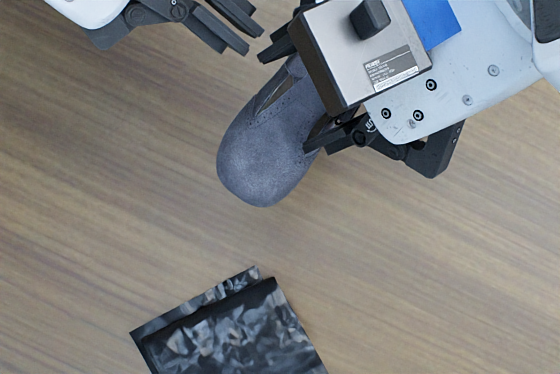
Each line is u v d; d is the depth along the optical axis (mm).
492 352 632
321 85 271
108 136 638
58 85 639
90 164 637
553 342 632
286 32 401
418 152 372
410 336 632
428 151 367
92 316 632
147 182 636
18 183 636
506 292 634
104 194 636
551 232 636
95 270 633
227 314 612
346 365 631
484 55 300
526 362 632
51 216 635
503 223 636
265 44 641
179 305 631
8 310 632
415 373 631
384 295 633
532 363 632
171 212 635
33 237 634
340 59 259
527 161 638
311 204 636
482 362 632
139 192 636
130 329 631
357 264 634
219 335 608
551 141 639
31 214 635
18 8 642
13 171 636
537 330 633
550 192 637
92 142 637
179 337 610
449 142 357
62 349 631
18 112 638
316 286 634
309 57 269
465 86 313
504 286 634
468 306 633
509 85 302
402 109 341
